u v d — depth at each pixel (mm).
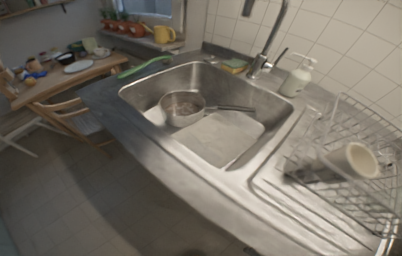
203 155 469
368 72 291
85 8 795
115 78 449
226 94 587
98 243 713
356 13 206
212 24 517
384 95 292
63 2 584
